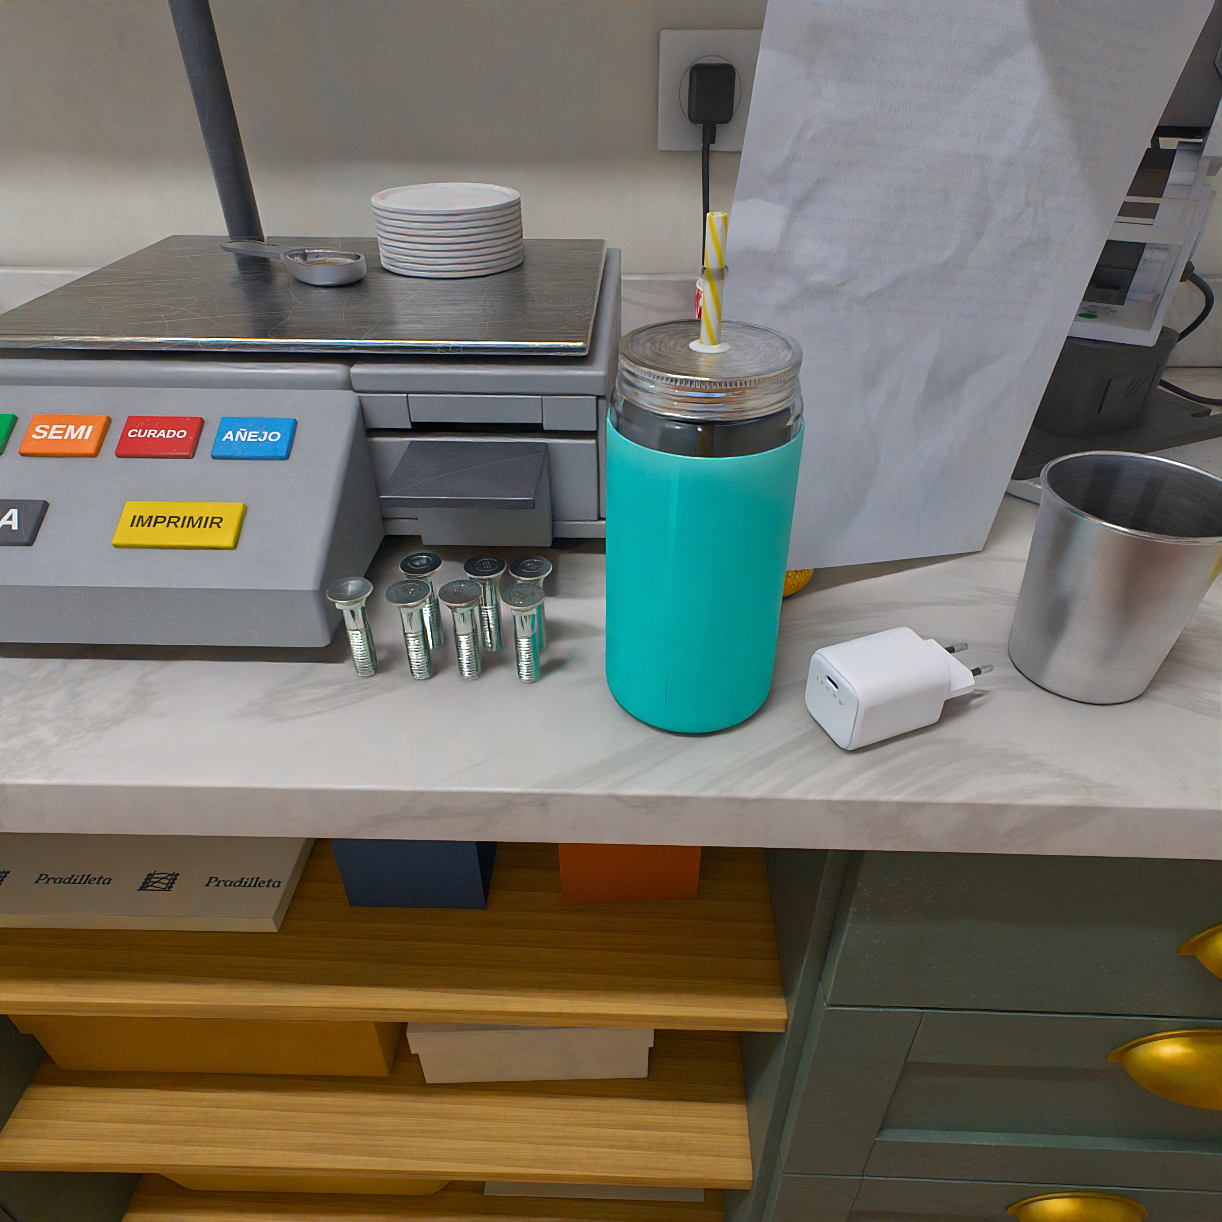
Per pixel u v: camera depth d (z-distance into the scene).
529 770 0.371
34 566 0.408
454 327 0.464
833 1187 0.635
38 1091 0.751
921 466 0.460
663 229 0.749
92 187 0.744
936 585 0.491
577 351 0.446
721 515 0.319
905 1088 0.561
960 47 0.345
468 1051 0.716
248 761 0.376
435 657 0.436
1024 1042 0.508
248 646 0.444
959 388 0.441
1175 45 0.377
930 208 0.379
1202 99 0.501
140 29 0.676
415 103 0.699
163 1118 0.732
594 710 0.403
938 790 0.362
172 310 0.488
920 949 0.456
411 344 0.446
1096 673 0.393
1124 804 0.356
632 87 0.688
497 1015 0.555
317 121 0.708
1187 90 0.503
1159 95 0.388
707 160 0.695
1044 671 0.409
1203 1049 0.488
